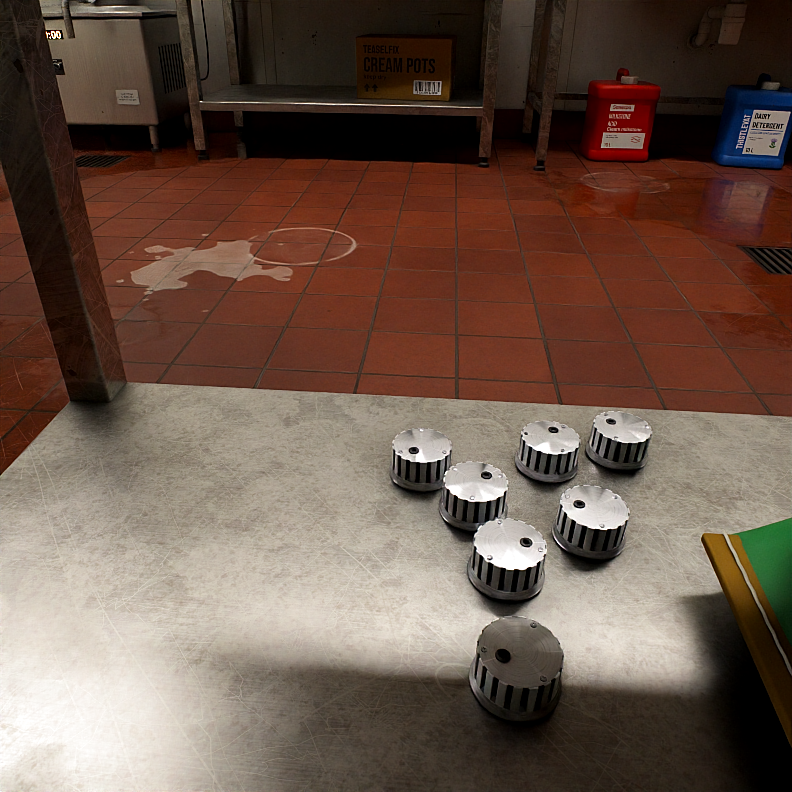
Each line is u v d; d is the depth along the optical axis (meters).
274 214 1.790
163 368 1.054
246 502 0.480
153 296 1.302
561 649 0.342
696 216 1.826
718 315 1.254
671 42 2.545
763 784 0.309
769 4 2.447
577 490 0.453
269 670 0.361
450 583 0.416
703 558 0.436
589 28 2.544
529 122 2.674
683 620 0.392
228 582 0.415
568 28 2.550
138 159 2.376
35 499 0.480
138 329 1.174
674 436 0.558
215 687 0.351
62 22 2.243
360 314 1.238
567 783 0.309
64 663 0.362
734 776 0.312
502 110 2.718
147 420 0.570
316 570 0.424
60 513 0.467
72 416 0.574
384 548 0.442
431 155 2.471
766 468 0.521
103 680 0.354
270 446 0.540
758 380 1.041
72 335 0.559
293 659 0.367
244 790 0.305
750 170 2.343
